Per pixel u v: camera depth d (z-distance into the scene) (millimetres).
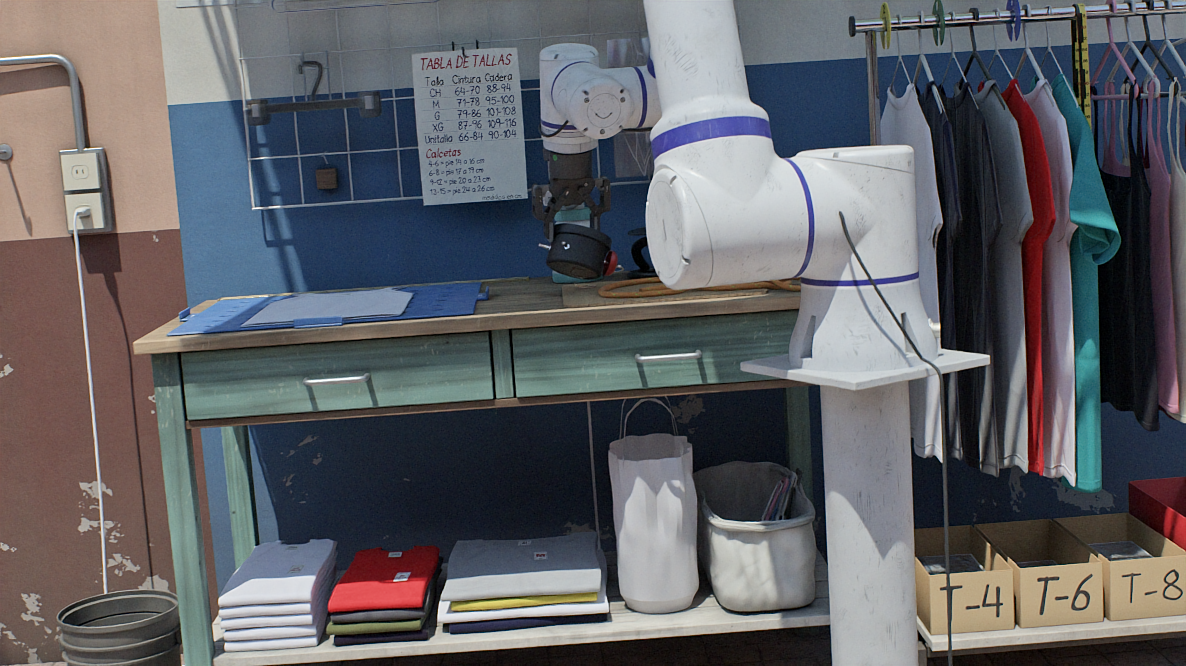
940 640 2747
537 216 2744
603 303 2632
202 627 2674
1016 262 2697
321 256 3229
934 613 2768
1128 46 2835
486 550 2977
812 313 2096
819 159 2049
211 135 3189
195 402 2618
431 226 3227
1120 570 2764
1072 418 2711
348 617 2709
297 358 2612
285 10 3022
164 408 2619
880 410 2097
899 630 2146
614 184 3192
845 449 2116
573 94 2519
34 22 3147
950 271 2684
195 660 2682
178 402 2618
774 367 2127
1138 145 2745
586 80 2517
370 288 3098
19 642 3329
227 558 3314
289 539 3312
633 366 2629
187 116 3182
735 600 2723
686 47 2036
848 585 2146
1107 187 2933
